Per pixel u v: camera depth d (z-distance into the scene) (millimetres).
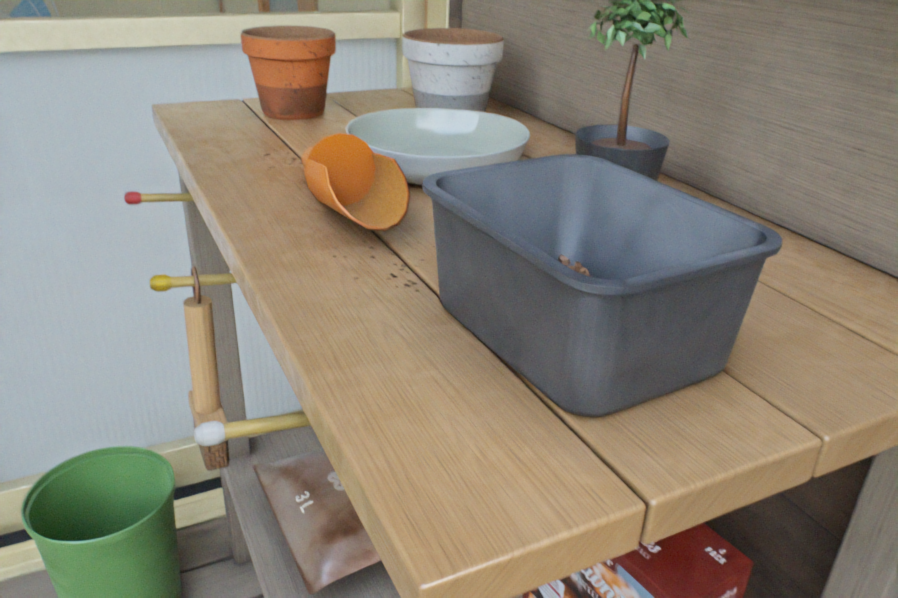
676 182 774
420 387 426
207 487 1544
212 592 1256
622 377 391
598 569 722
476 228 432
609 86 848
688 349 411
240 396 1164
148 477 1210
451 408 409
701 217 455
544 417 405
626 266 518
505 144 820
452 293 484
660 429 399
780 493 742
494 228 409
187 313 665
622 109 632
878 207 582
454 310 489
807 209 641
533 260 379
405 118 850
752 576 798
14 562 1295
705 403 422
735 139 698
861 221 598
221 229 622
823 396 432
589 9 856
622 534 348
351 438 383
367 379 431
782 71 639
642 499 355
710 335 416
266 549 1043
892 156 565
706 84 718
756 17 653
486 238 425
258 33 956
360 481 357
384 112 836
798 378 449
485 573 314
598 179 529
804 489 714
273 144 843
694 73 729
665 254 485
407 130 852
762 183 679
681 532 714
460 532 328
